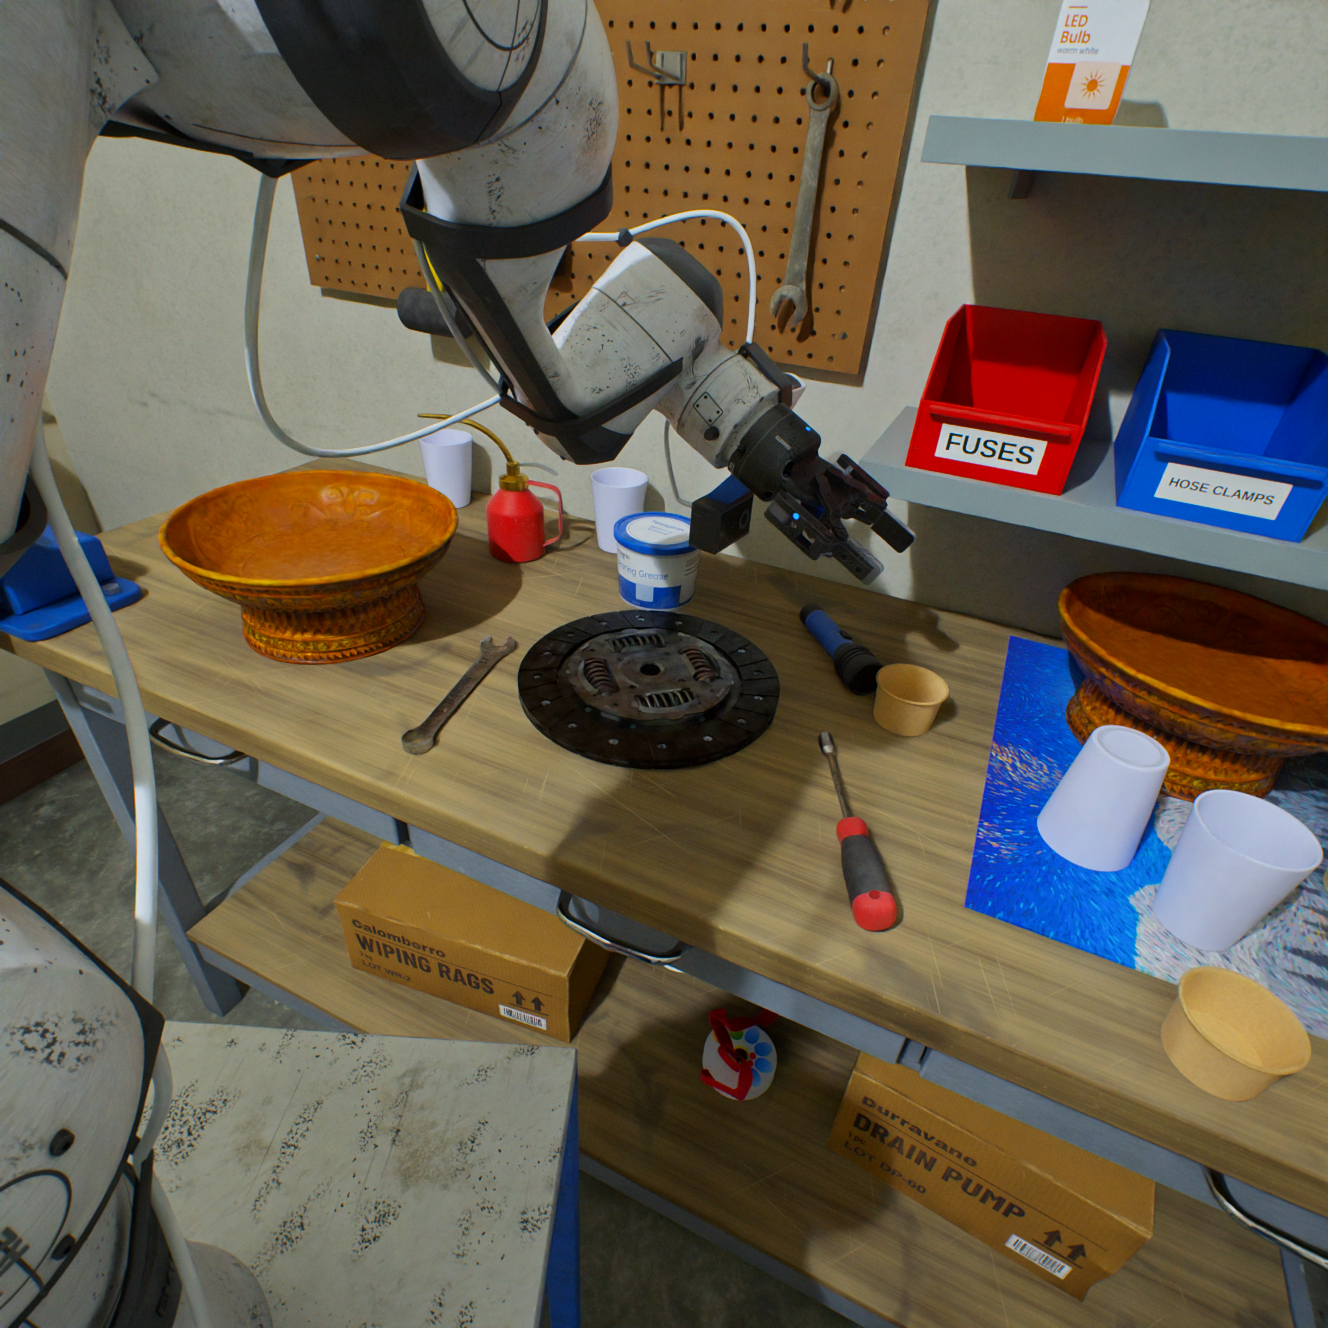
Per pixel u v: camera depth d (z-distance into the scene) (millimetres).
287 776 846
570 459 618
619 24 831
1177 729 677
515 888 765
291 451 1399
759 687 811
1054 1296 919
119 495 1692
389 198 1045
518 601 961
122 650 225
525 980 1077
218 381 1389
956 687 866
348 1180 445
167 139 242
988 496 698
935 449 707
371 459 1327
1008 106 749
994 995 539
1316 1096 493
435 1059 507
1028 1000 537
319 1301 398
